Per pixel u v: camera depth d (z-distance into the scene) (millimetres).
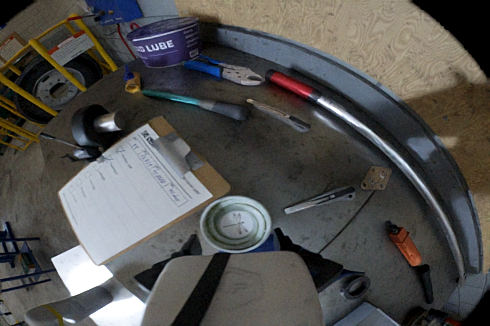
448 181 179
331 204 249
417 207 226
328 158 267
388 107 221
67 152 316
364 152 265
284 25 201
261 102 303
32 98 710
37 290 1016
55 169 309
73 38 507
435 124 148
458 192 156
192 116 305
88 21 492
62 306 213
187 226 258
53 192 1298
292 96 304
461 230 160
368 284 191
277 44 269
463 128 88
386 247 217
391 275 198
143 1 238
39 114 1033
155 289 84
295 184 261
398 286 186
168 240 254
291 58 291
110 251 250
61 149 322
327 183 257
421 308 129
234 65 317
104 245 254
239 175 271
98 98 353
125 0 203
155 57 312
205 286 80
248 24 245
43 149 333
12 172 1487
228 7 201
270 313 57
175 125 303
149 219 260
